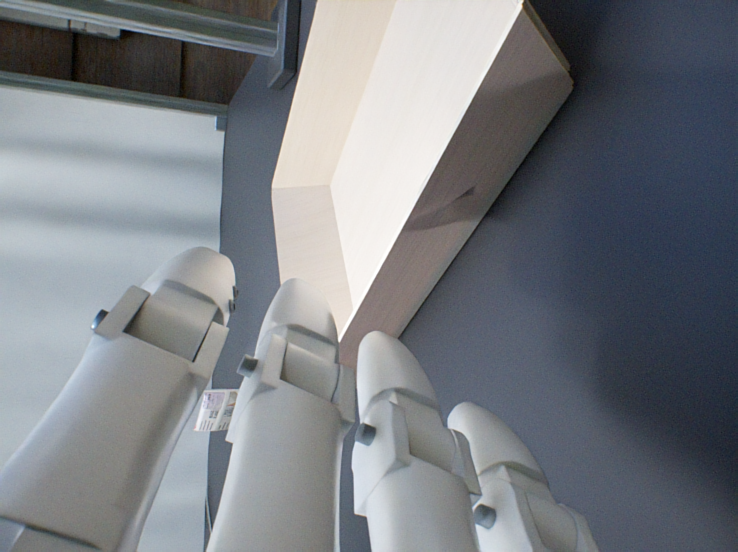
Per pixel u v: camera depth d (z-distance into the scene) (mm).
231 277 96
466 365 165
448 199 139
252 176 588
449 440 82
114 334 63
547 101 124
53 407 53
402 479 70
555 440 127
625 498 107
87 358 61
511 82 111
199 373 65
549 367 130
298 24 397
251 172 596
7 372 824
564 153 128
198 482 938
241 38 403
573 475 121
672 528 98
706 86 95
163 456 55
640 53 108
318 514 56
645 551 103
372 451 79
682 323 97
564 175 128
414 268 164
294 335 88
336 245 281
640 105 108
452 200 140
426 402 91
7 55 836
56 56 857
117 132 847
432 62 191
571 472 122
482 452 92
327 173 298
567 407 124
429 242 154
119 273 868
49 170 813
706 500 92
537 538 73
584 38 123
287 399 69
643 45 108
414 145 202
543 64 111
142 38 900
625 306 109
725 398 89
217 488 787
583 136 122
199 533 952
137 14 378
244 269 617
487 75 106
